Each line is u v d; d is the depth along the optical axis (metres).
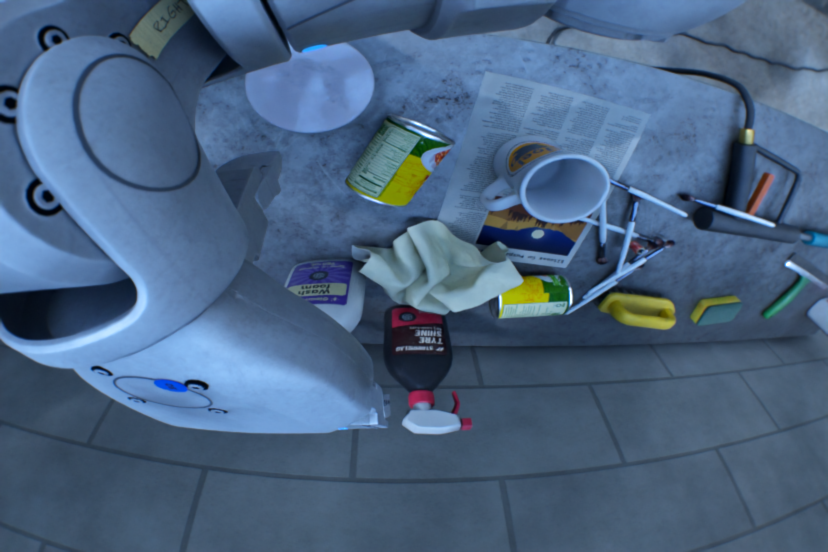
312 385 0.085
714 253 0.523
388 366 0.501
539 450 0.499
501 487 0.443
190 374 0.071
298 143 0.407
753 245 0.508
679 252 0.522
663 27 0.069
